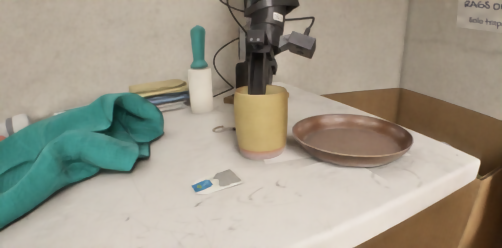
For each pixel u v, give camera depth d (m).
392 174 0.429
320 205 0.348
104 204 0.310
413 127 1.371
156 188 0.354
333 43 1.092
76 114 0.370
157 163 0.416
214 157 0.445
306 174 0.413
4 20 0.387
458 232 0.634
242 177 0.395
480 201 0.602
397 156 0.435
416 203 0.400
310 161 0.451
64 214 0.281
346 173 0.423
